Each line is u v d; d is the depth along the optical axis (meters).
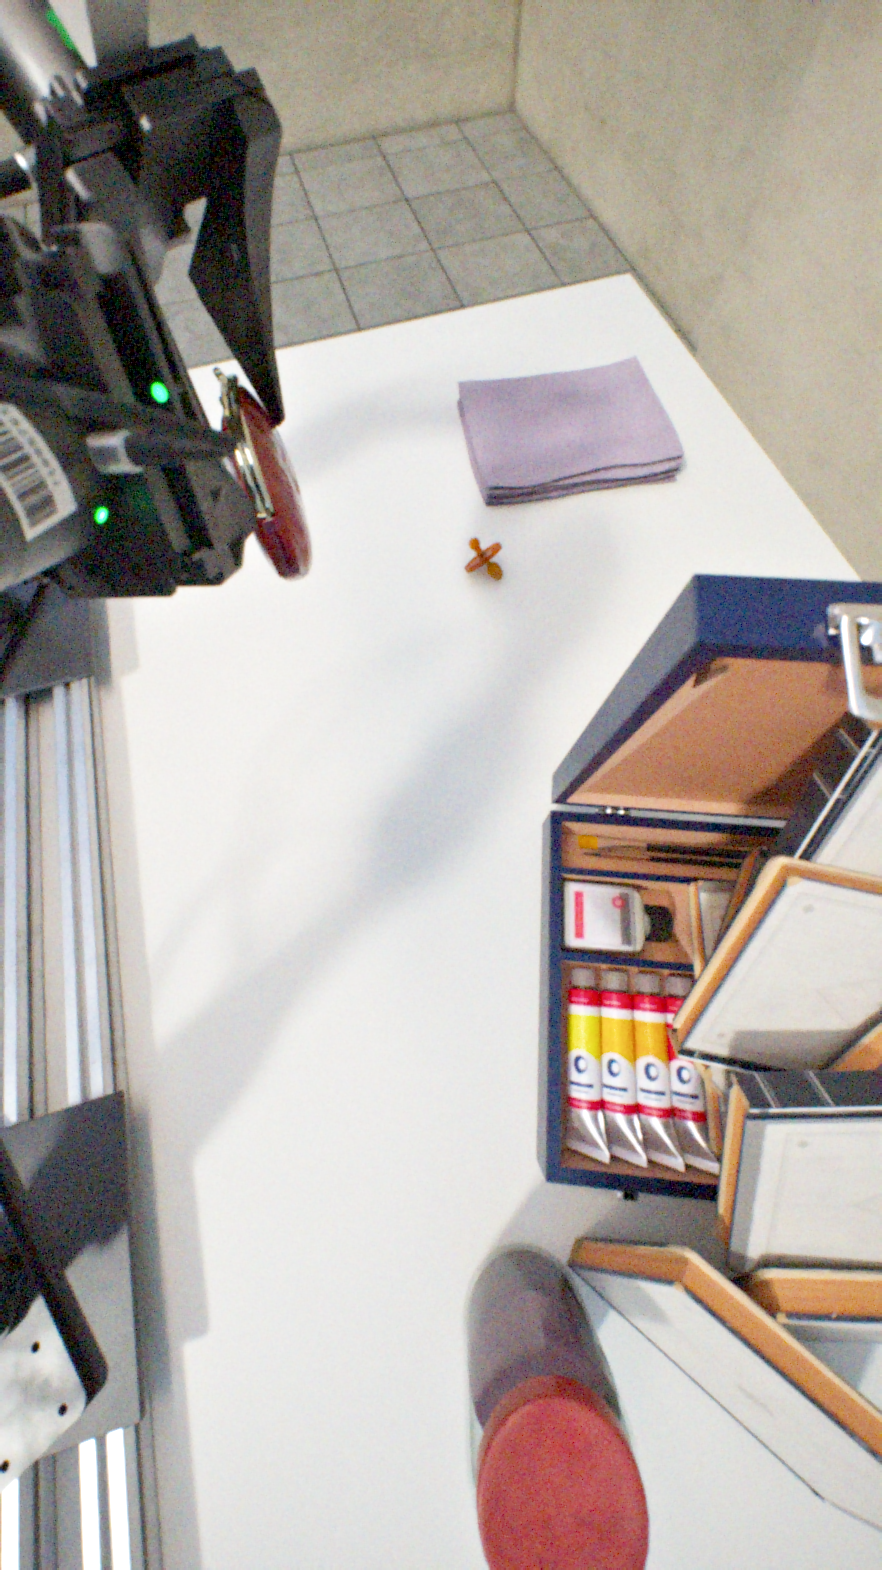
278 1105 0.412
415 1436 0.342
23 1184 0.368
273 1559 0.324
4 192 0.196
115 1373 0.330
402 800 0.501
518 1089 0.412
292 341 2.066
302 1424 0.346
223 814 0.501
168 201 0.220
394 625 0.574
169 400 0.167
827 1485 0.298
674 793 0.411
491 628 0.569
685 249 1.887
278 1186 0.393
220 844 0.490
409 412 0.697
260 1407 0.350
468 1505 0.330
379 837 0.488
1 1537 0.314
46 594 0.557
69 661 0.525
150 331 0.156
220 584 0.203
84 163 0.173
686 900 0.420
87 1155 0.373
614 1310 0.355
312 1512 0.331
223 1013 0.438
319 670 0.556
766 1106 0.241
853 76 0.591
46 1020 0.440
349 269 2.231
